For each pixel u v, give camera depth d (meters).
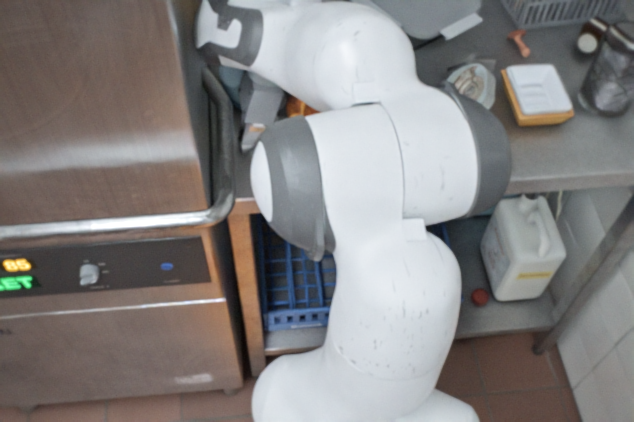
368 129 0.523
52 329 1.340
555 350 1.901
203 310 1.330
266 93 1.023
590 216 1.655
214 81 1.102
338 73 0.559
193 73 0.964
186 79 0.857
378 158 0.515
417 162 0.519
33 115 0.845
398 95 0.560
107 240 1.094
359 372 0.575
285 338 1.708
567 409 1.801
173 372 1.579
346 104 0.574
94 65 0.787
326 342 0.626
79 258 1.126
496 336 1.927
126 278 1.194
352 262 0.537
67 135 0.881
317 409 0.664
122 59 0.784
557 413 1.796
